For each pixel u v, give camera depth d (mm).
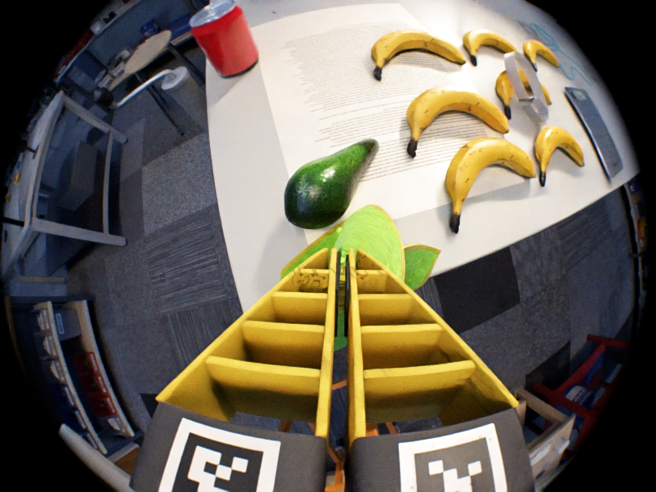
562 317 1000
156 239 1252
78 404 693
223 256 1204
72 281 1315
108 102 237
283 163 274
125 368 1196
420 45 258
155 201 1278
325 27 296
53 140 1654
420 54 277
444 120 264
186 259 1221
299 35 297
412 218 256
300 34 297
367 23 291
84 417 680
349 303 73
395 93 272
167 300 1209
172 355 1176
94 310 1261
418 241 253
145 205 1284
